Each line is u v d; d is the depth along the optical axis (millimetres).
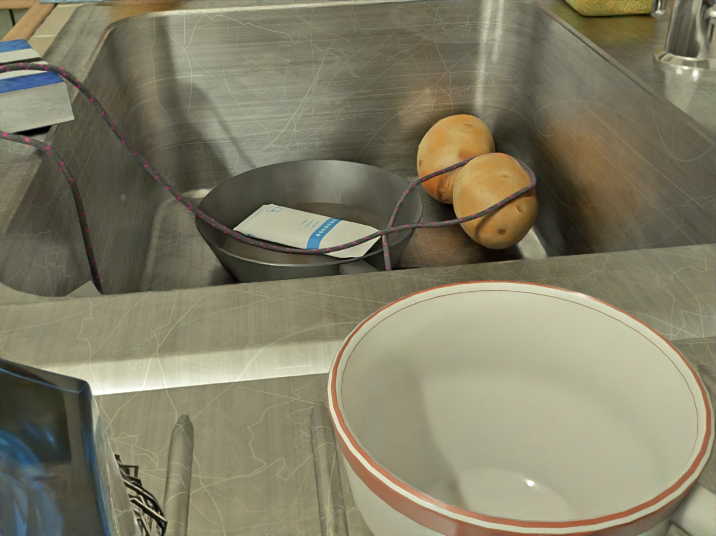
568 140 631
